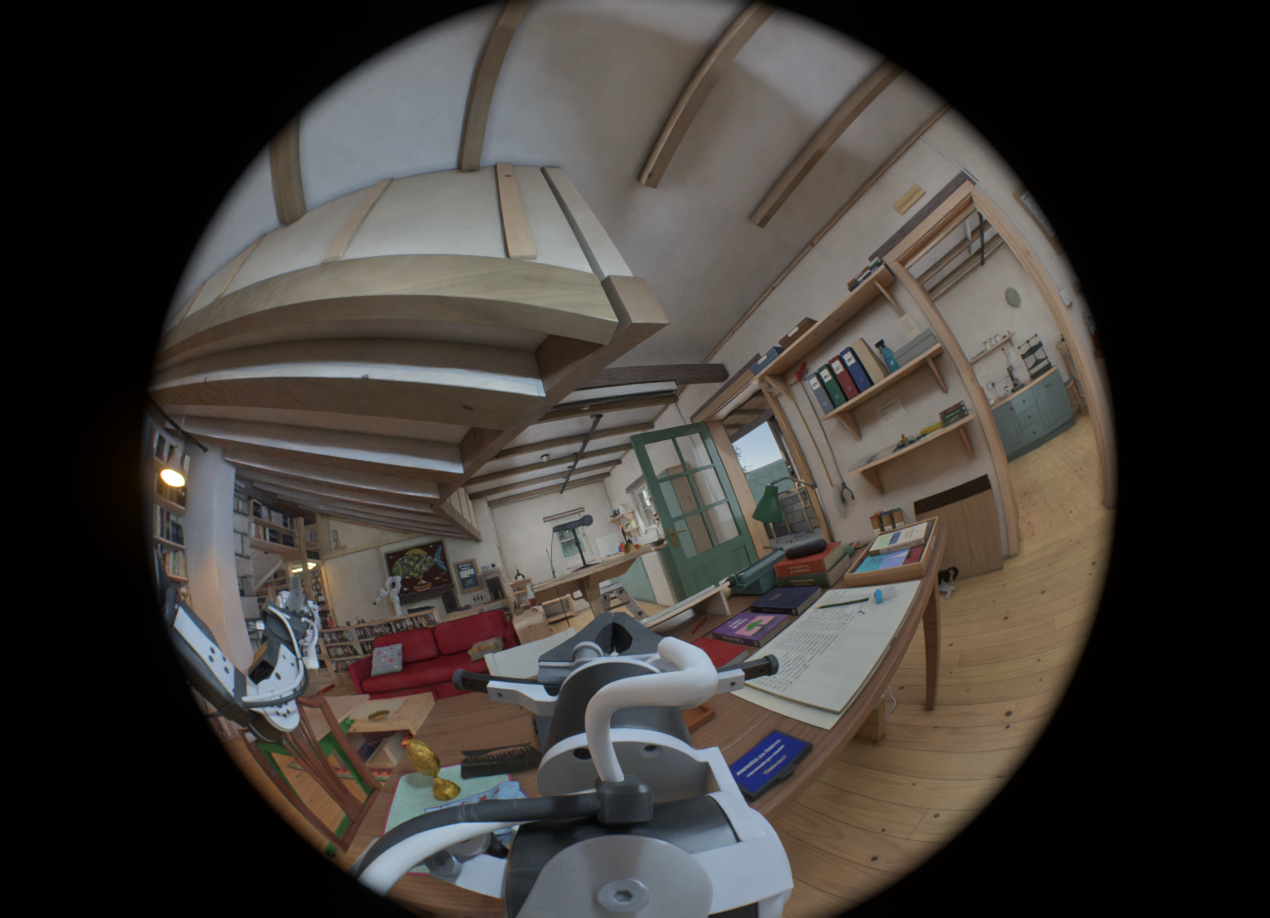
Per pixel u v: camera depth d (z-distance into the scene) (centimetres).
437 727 49.7
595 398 216.6
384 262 37.5
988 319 140.6
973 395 85.8
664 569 373.8
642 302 55.2
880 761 40.0
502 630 279.6
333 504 232.9
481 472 379.6
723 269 172.0
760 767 22.5
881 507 163.3
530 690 11.5
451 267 42.5
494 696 11.3
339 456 104.6
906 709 54.0
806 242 150.8
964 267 125.3
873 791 29.6
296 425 94.8
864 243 116.0
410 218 44.7
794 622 61.4
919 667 69.2
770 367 200.6
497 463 372.1
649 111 57.5
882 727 51.9
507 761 34.1
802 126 57.2
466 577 428.6
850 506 188.1
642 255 145.9
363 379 56.8
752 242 149.1
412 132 33.3
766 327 219.8
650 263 153.8
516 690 11.4
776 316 207.1
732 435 648.7
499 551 466.7
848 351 142.9
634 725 7.0
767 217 119.8
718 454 325.0
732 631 71.2
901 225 84.8
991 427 77.8
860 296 125.6
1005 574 61.4
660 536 483.6
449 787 24.0
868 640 37.3
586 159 78.2
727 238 143.6
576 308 48.5
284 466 127.3
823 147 63.8
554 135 62.1
